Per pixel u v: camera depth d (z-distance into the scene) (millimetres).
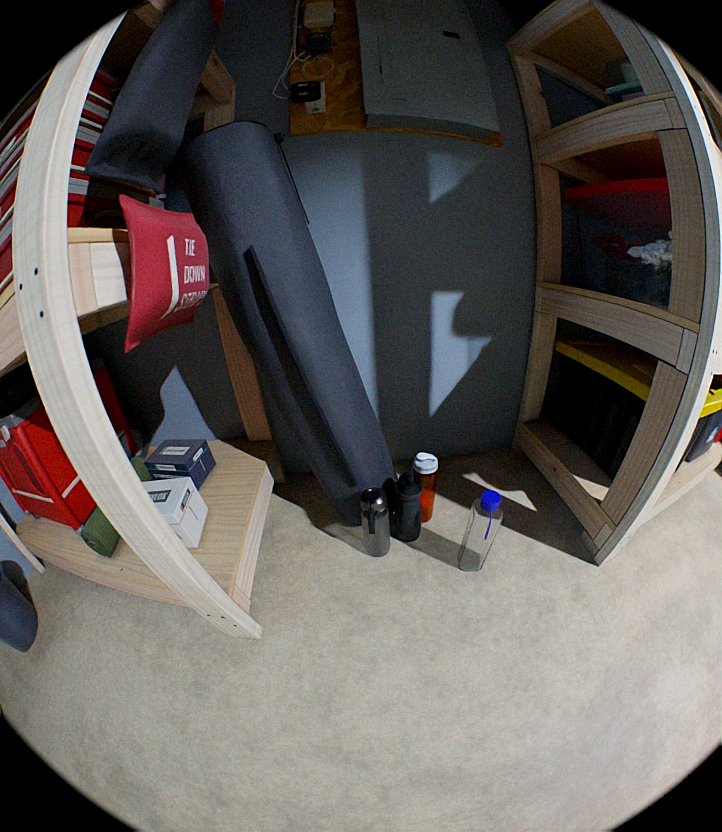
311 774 202
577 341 850
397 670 436
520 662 400
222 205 349
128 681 276
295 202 436
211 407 886
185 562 327
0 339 124
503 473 985
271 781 168
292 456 1024
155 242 211
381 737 293
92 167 115
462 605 566
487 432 1074
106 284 202
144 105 101
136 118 109
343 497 719
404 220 670
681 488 564
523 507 824
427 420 1012
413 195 631
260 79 340
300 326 492
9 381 438
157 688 298
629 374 549
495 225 686
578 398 802
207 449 762
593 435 750
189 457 674
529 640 443
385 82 348
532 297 814
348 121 475
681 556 448
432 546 741
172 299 274
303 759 235
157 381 805
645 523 625
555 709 265
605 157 398
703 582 319
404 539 755
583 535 649
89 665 248
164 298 257
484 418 1038
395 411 978
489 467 1025
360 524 776
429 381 935
